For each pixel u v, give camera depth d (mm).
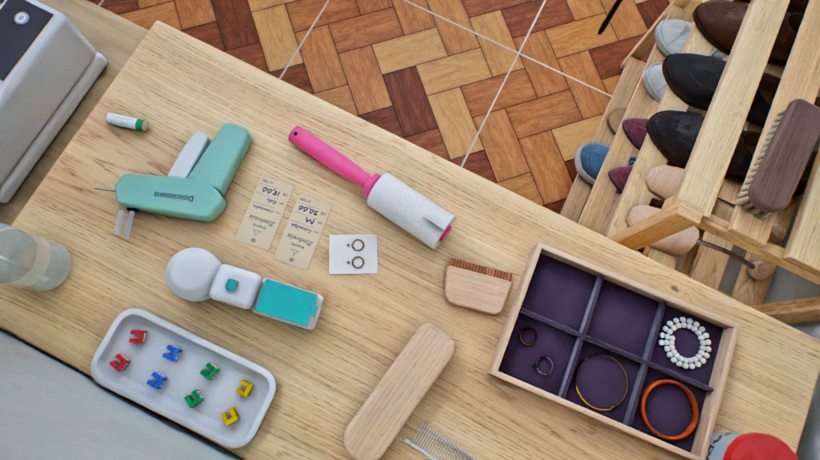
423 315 661
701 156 726
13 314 640
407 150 710
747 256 943
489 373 634
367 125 716
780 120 714
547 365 647
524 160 1530
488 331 660
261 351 642
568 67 1605
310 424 626
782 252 714
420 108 1553
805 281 863
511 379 620
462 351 653
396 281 669
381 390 603
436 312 662
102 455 448
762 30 776
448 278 662
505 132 1547
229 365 634
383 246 678
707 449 612
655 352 656
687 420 639
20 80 693
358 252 674
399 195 642
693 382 636
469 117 1553
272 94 720
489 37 1616
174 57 726
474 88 1575
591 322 661
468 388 643
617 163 1216
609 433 638
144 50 727
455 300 656
